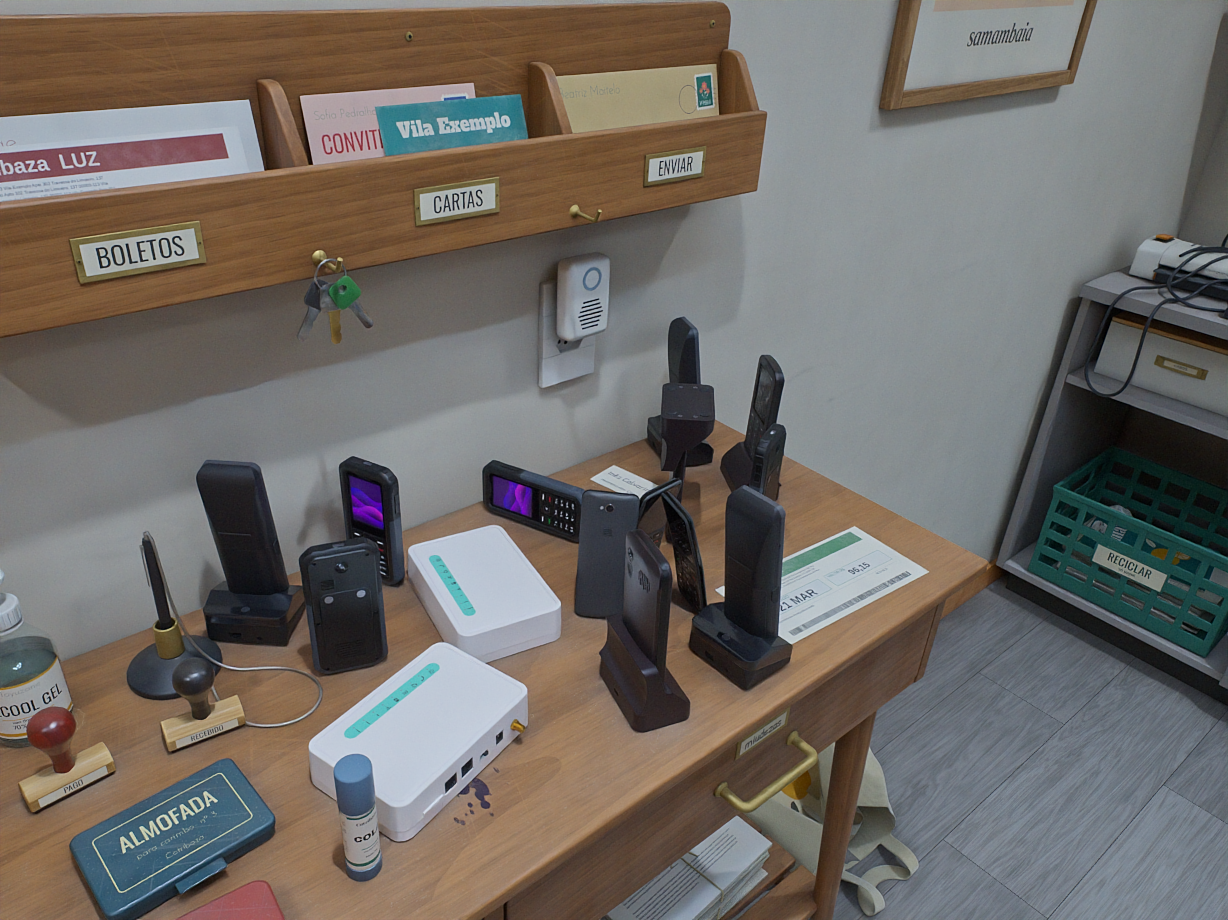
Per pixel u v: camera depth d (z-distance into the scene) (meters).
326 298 0.728
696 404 0.936
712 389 0.967
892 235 1.387
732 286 1.195
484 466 1.011
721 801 0.859
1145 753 1.845
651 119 0.959
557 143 0.830
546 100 0.849
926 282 1.509
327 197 0.713
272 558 0.815
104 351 0.731
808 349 1.368
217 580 0.883
